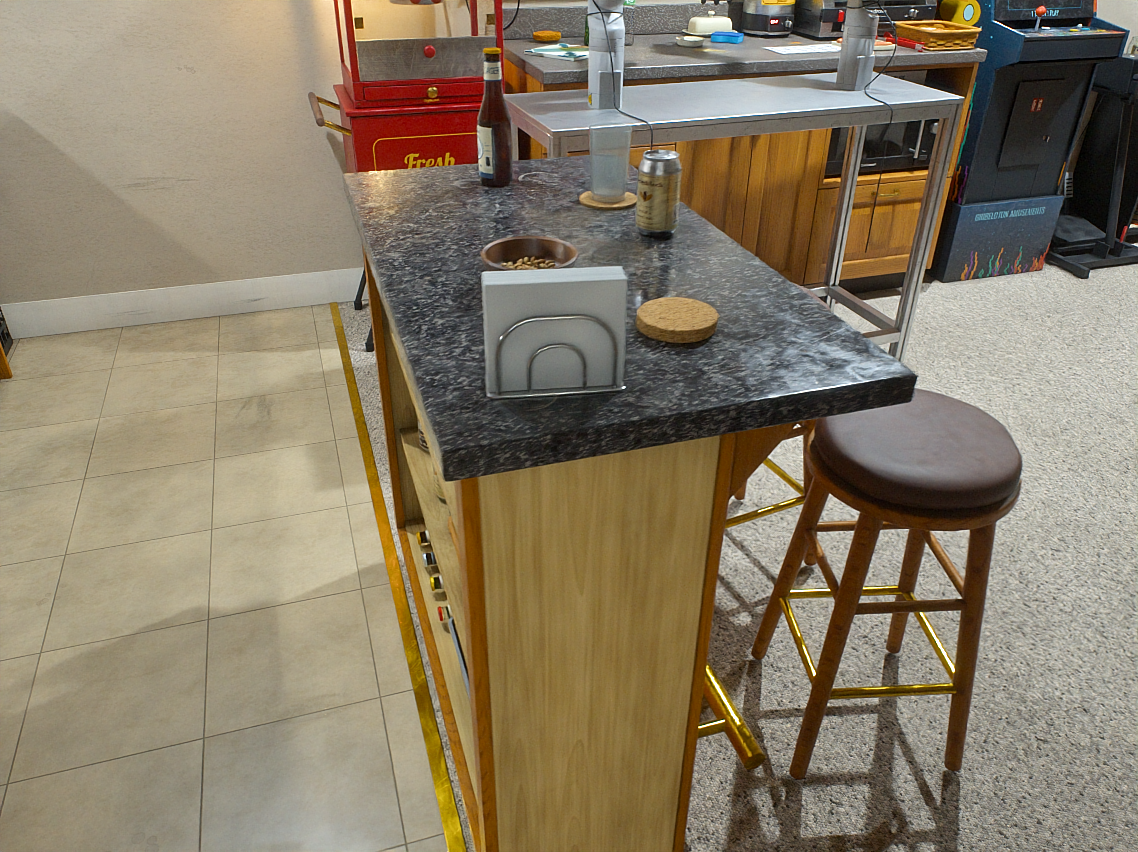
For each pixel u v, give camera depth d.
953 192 3.498
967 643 1.479
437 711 1.734
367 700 1.754
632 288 1.211
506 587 1.002
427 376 0.991
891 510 1.308
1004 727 1.715
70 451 2.497
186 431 2.594
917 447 1.354
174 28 2.794
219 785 1.586
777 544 2.182
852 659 1.861
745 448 1.120
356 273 3.364
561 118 2.254
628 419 0.917
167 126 2.927
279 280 3.288
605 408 0.935
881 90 2.604
